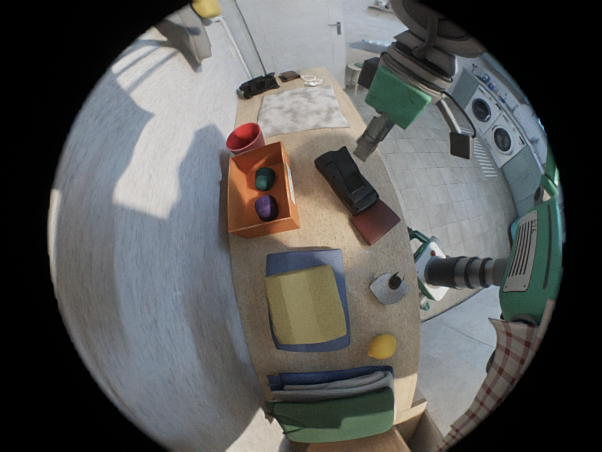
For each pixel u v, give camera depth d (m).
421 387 0.336
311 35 0.751
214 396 0.161
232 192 0.349
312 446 0.180
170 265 0.202
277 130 0.454
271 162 0.413
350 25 0.605
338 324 0.264
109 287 0.078
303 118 0.452
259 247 0.391
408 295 0.318
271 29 0.615
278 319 0.279
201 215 0.310
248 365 0.317
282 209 0.398
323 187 0.397
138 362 0.071
